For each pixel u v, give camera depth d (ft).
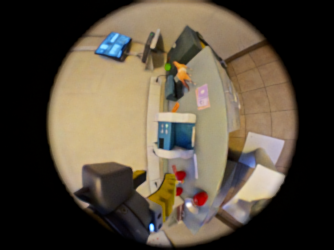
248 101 1.956
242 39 0.995
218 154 0.815
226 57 2.194
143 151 1.880
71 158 0.674
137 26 1.061
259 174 0.351
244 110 2.143
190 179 1.222
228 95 1.191
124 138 1.627
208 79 0.985
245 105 2.087
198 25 1.095
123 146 1.592
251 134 1.828
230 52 1.838
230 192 1.959
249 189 0.377
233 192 1.835
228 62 2.430
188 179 1.275
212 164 0.869
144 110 1.971
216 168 0.798
